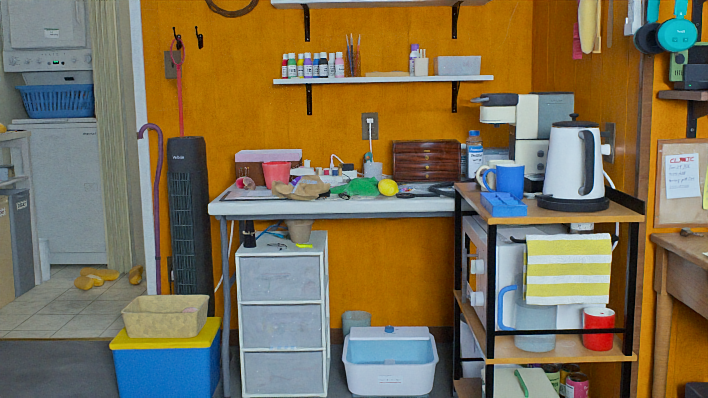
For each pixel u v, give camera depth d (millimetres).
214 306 2872
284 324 2622
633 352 1752
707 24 1698
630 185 1825
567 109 2369
